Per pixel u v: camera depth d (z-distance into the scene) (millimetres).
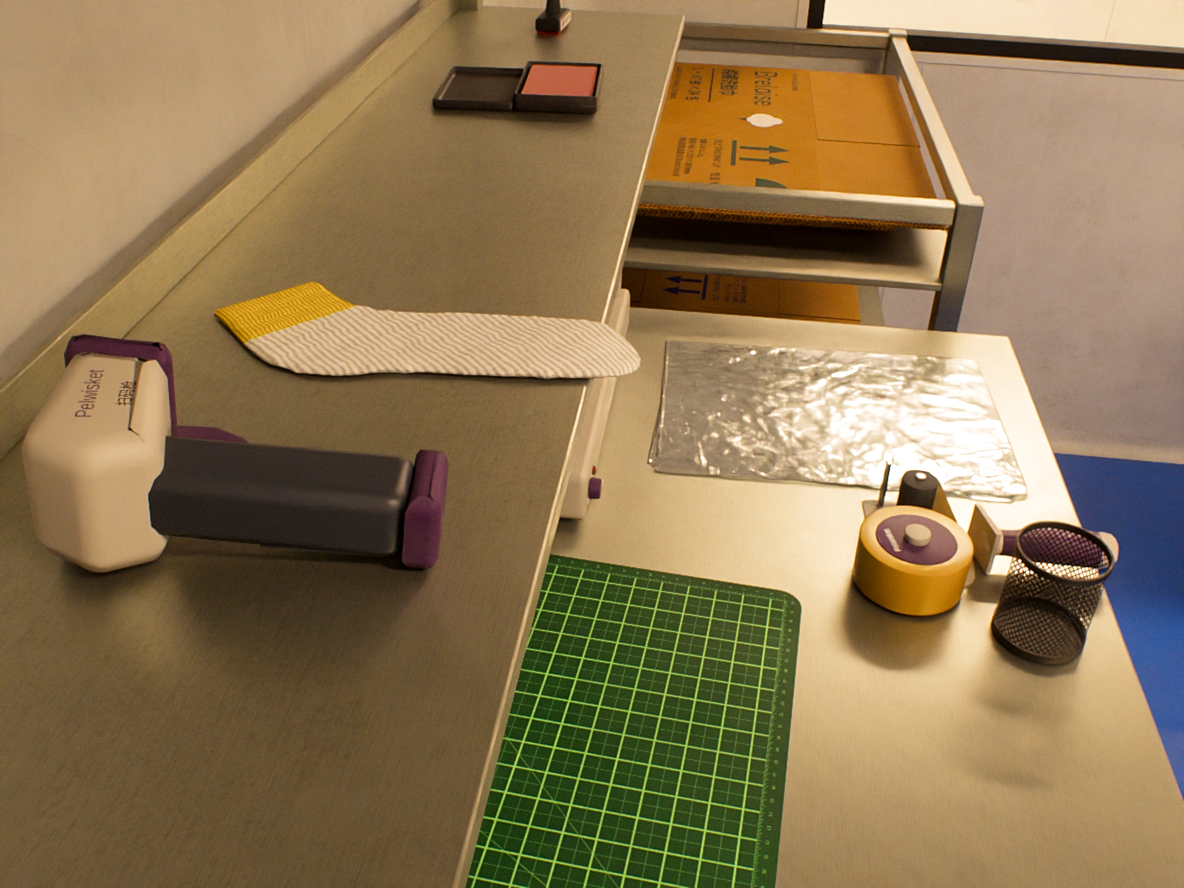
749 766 860
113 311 602
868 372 1382
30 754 372
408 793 363
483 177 832
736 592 1030
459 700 397
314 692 399
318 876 336
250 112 840
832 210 1494
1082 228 2479
